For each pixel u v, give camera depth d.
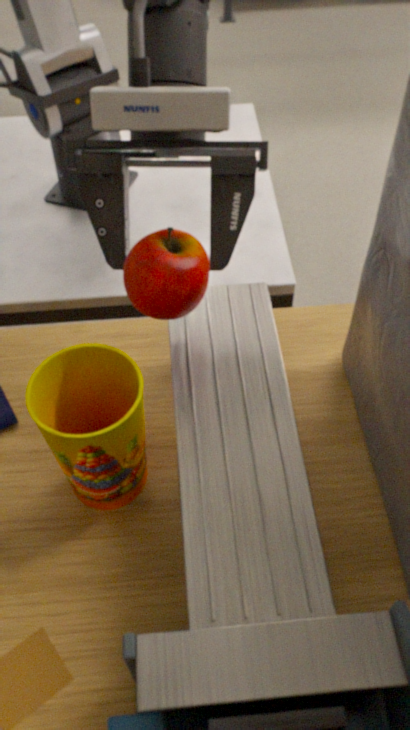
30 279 0.683
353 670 0.357
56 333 0.631
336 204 2.183
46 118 0.649
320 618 0.375
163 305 0.456
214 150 0.460
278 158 2.358
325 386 0.585
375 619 0.374
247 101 2.614
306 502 0.425
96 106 0.402
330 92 2.649
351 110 2.559
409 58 2.821
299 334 0.625
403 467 0.449
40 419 0.448
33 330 0.634
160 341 0.622
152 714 0.374
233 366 0.499
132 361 0.446
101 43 0.657
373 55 2.843
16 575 0.479
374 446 0.518
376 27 3.015
